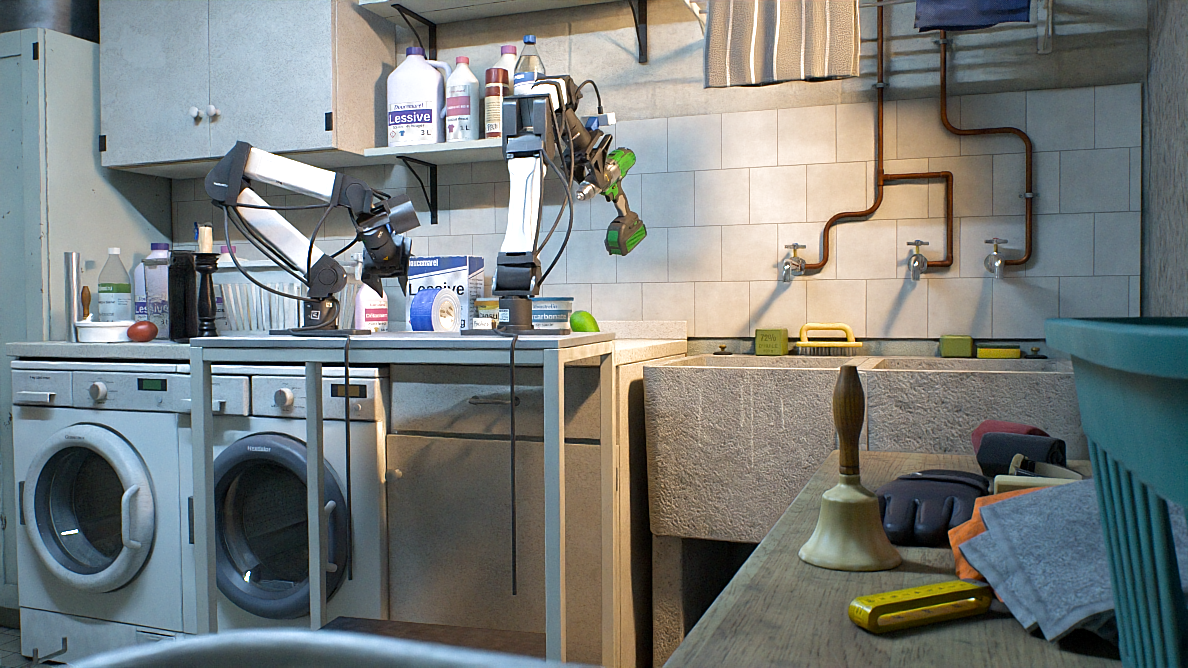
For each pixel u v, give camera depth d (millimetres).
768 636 590
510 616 2103
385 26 2802
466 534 2135
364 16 2700
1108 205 2194
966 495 884
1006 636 585
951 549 796
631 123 2598
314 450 2088
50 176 2742
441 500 2155
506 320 1746
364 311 2410
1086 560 595
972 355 2319
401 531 2196
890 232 2369
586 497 2030
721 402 1971
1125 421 383
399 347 1606
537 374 2061
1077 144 2213
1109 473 454
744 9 2067
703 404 1984
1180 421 310
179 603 2402
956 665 538
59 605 2554
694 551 2163
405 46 2850
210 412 1723
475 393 2115
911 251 2353
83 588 2459
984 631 594
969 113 2294
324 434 2226
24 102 2728
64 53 2781
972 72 2298
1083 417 498
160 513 2414
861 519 747
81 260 2846
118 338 2557
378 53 2769
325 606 2119
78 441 2444
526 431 2074
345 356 1600
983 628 600
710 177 2526
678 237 2562
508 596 2103
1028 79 2255
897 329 2371
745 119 2487
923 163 2336
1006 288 2278
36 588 2583
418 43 2835
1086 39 2207
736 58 2079
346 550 2193
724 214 2516
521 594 2092
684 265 2559
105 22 2844
